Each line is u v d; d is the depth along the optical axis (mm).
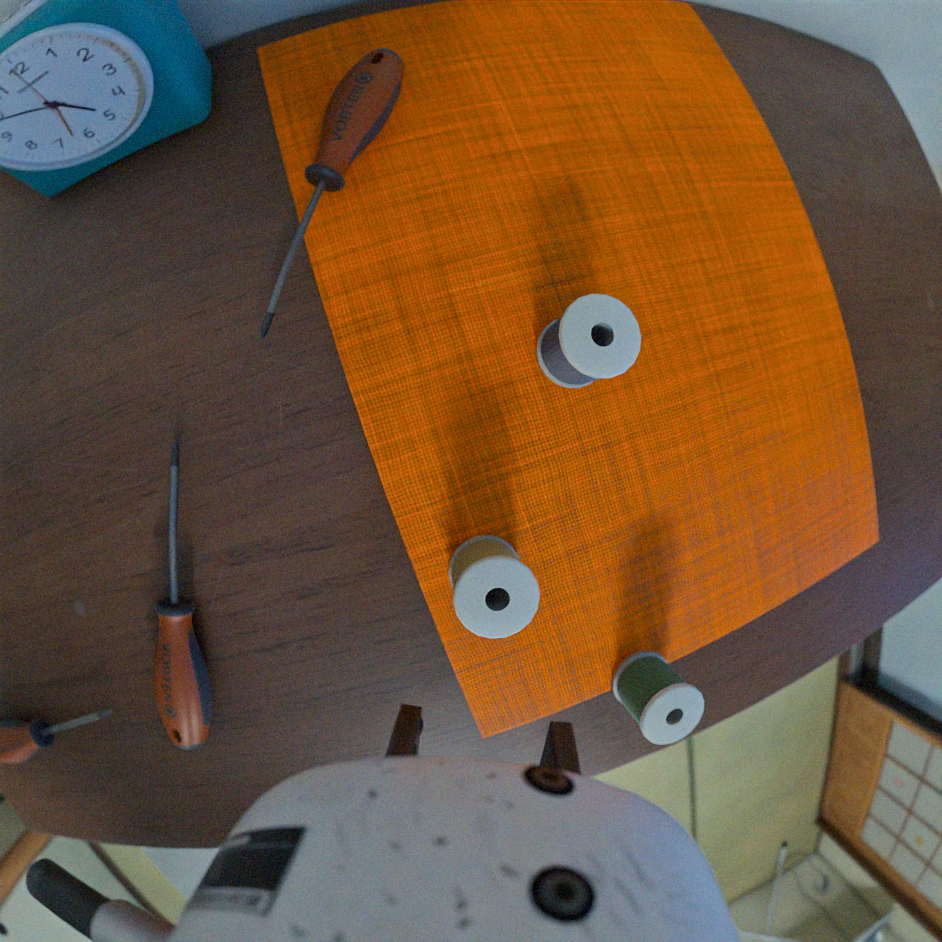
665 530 199
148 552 175
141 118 129
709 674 212
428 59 165
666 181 183
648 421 193
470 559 163
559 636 198
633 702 180
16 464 161
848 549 215
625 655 203
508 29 166
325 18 156
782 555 209
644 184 182
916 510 224
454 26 163
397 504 184
